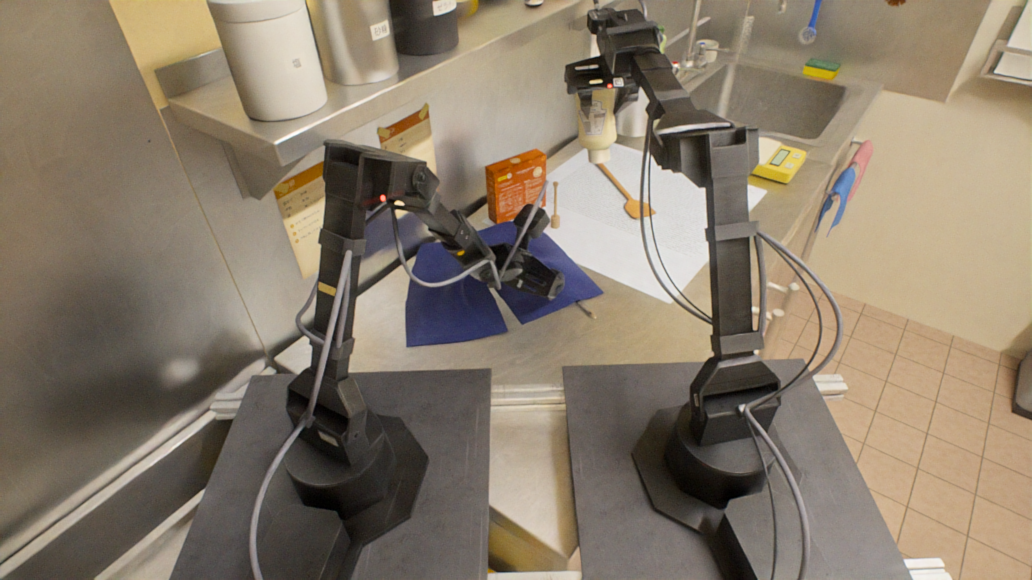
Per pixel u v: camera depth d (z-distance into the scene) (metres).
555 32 1.340
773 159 1.411
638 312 1.071
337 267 0.634
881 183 1.970
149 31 0.683
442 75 0.788
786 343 2.098
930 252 1.997
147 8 0.672
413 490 0.767
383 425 0.845
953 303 2.044
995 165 1.747
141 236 0.765
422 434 0.842
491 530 0.843
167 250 0.801
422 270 1.175
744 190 0.644
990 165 1.755
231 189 0.844
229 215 0.857
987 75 1.571
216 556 0.716
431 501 0.764
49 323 0.714
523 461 0.847
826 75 1.826
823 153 1.485
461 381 0.914
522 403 0.899
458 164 1.241
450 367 0.985
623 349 1.004
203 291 0.870
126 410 0.842
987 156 1.747
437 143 1.163
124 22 0.659
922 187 1.901
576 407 0.870
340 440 0.678
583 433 0.836
